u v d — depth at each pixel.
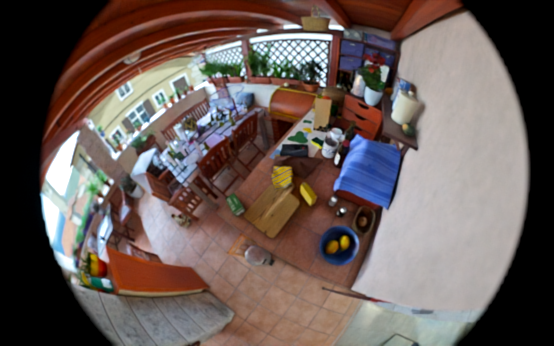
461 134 0.165
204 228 1.686
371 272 0.418
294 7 0.722
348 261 0.518
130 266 0.447
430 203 0.271
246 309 1.047
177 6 0.216
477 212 0.077
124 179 1.707
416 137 0.485
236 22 1.000
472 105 0.099
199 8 0.328
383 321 0.716
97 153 1.037
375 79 0.658
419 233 0.269
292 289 1.207
